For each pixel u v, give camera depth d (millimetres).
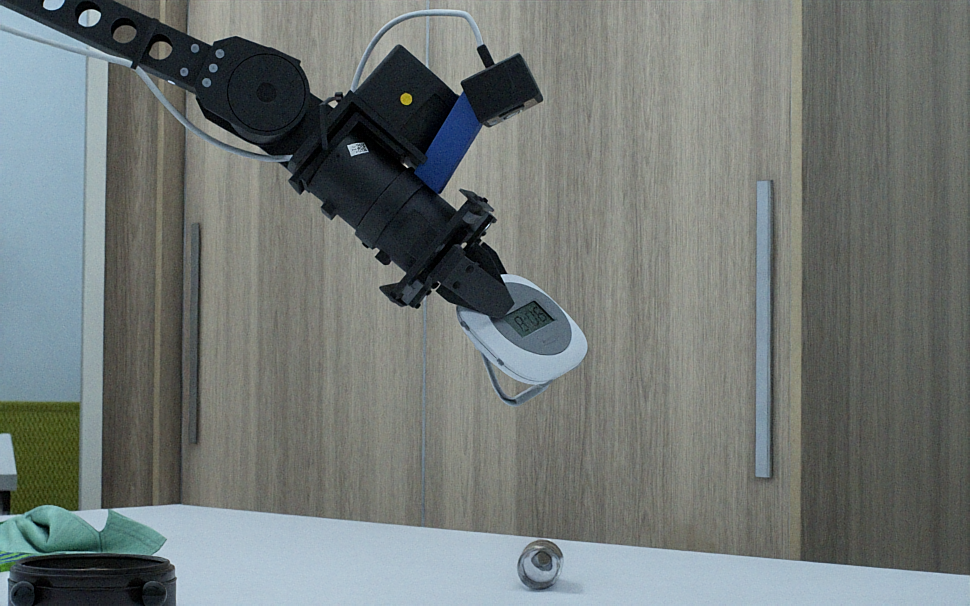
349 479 2646
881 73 2247
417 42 2581
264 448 2771
